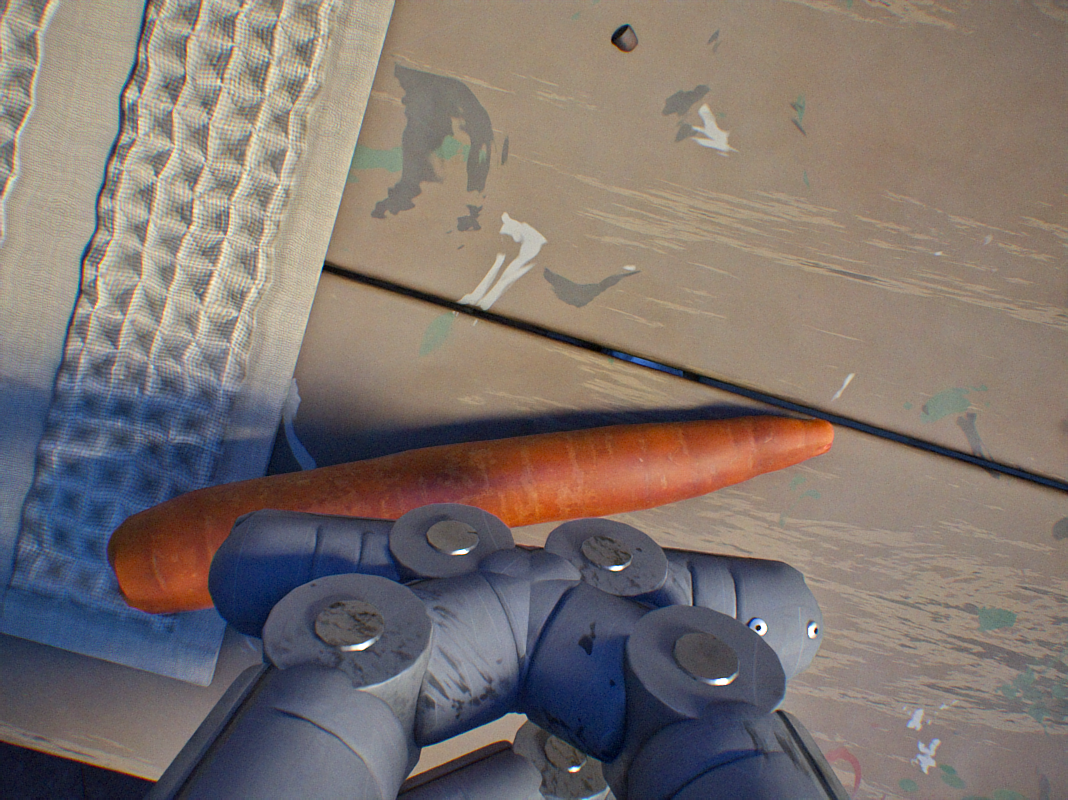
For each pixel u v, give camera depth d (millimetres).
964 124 196
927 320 200
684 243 197
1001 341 201
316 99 189
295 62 188
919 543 206
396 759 91
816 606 121
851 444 203
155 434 197
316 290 197
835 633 208
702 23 192
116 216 191
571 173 195
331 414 200
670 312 199
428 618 102
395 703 95
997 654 210
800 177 196
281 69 189
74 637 202
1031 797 214
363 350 199
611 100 194
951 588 208
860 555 206
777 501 204
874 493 205
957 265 199
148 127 189
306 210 192
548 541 122
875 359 201
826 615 208
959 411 203
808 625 118
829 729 211
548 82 193
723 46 193
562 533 124
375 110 193
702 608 111
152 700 207
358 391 200
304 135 190
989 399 203
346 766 84
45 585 200
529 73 193
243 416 197
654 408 201
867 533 206
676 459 184
